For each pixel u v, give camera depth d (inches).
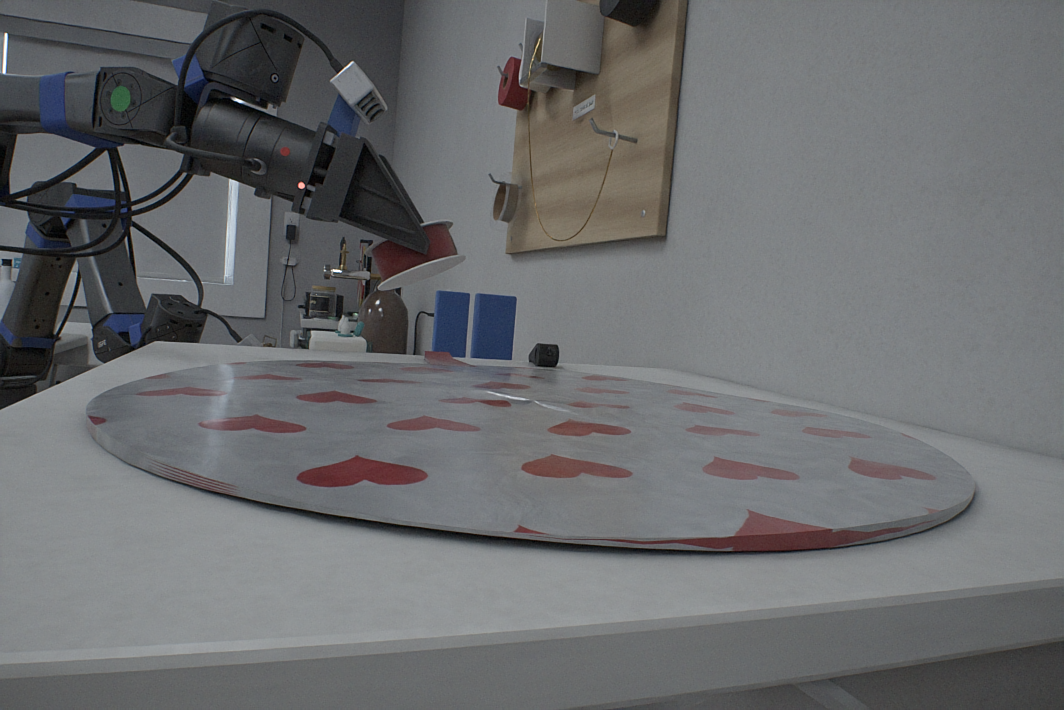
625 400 17.94
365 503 7.85
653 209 34.36
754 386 27.17
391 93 137.38
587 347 42.71
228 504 7.90
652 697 6.03
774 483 10.19
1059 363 16.16
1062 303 16.16
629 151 37.20
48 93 22.83
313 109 132.97
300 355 24.42
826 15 24.25
